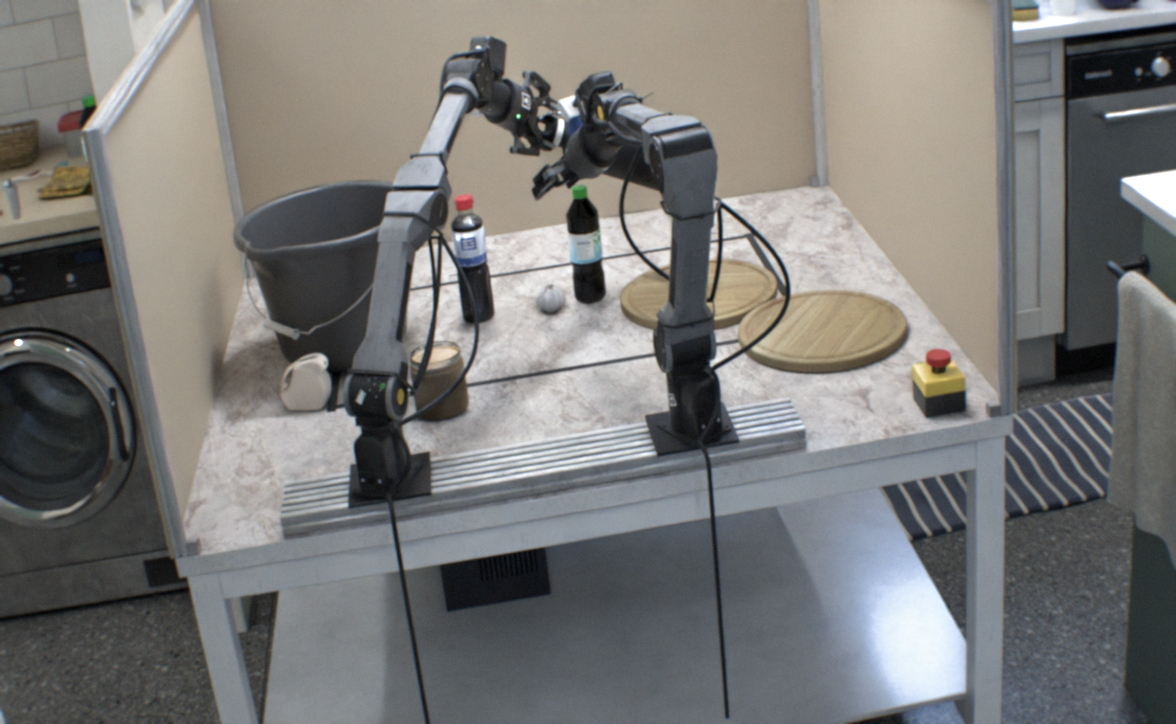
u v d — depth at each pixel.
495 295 3.022
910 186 2.730
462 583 2.975
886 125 2.833
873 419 2.371
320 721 2.716
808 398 2.463
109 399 3.385
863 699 2.588
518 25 3.190
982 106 2.283
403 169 2.393
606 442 2.343
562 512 2.291
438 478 2.305
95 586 3.610
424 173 2.374
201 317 2.720
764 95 3.303
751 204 3.315
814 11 3.237
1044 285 3.927
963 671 2.617
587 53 3.227
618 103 2.327
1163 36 3.730
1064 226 3.879
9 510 3.463
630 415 2.486
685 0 3.213
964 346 2.534
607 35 3.219
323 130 3.215
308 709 2.753
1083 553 3.334
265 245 2.864
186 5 2.848
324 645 2.935
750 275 2.904
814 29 3.250
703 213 2.125
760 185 3.370
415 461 2.348
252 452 2.530
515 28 3.191
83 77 3.770
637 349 2.712
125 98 2.212
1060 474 3.638
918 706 2.562
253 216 2.838
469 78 2.497
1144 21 3.678
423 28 3.169
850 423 2.369
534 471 2.288
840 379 2.509
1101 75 3.737
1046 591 3.225
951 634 2.719
